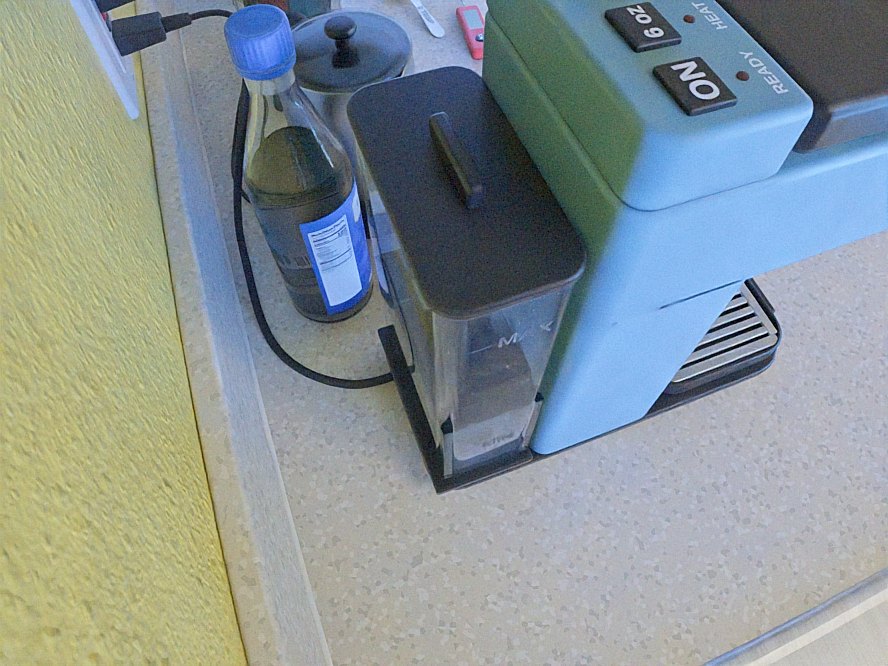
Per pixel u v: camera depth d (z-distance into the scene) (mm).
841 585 374
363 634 365
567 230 223
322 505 404
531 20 207
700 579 379
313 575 382
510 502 404
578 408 339
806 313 473
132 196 340
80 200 252
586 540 392
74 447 181
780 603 370
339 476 413
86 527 172
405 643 363
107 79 355
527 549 390
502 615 371
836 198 229
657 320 269
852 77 185
